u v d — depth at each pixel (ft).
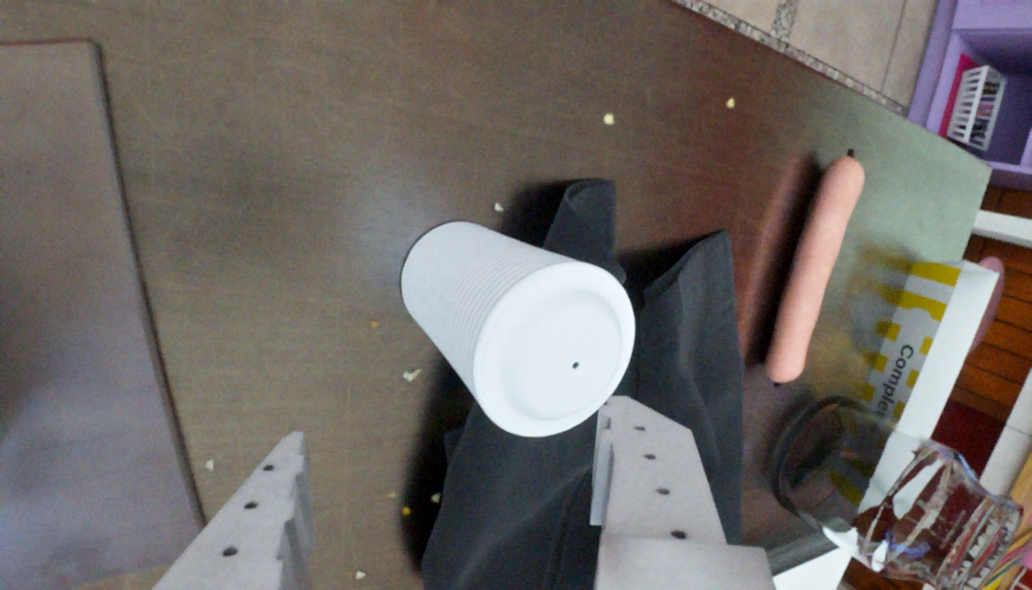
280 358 0.615
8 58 0.394
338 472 0.697
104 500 0.542
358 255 0.618
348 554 0.747
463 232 0.604
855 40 4.922
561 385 0.466
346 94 0.555
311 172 0.565
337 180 0.580
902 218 1.112
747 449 1.115
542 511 0.813
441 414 0.740
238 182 0.537
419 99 0.591
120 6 0.443
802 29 4.566
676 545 0.186
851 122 0.932
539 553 0.795
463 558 0.709
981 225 4.499
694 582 0.171
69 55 0.414
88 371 0.498
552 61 0.645
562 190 0.710
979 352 6.127
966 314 1.241
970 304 1.235
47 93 0.415
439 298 0.538
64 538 0.534
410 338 0.681
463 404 0.751
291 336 0.613
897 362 1.201
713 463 0.777
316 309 0.616
